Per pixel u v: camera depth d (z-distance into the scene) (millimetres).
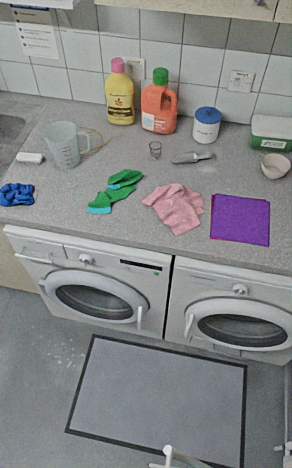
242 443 1601
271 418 1661
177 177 1317
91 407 1680
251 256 1122
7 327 1910
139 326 1471
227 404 1688
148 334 1831
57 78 1510
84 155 1384
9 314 1952
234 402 1693
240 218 1203
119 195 1261
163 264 1201
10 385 1743
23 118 1512
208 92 1410
